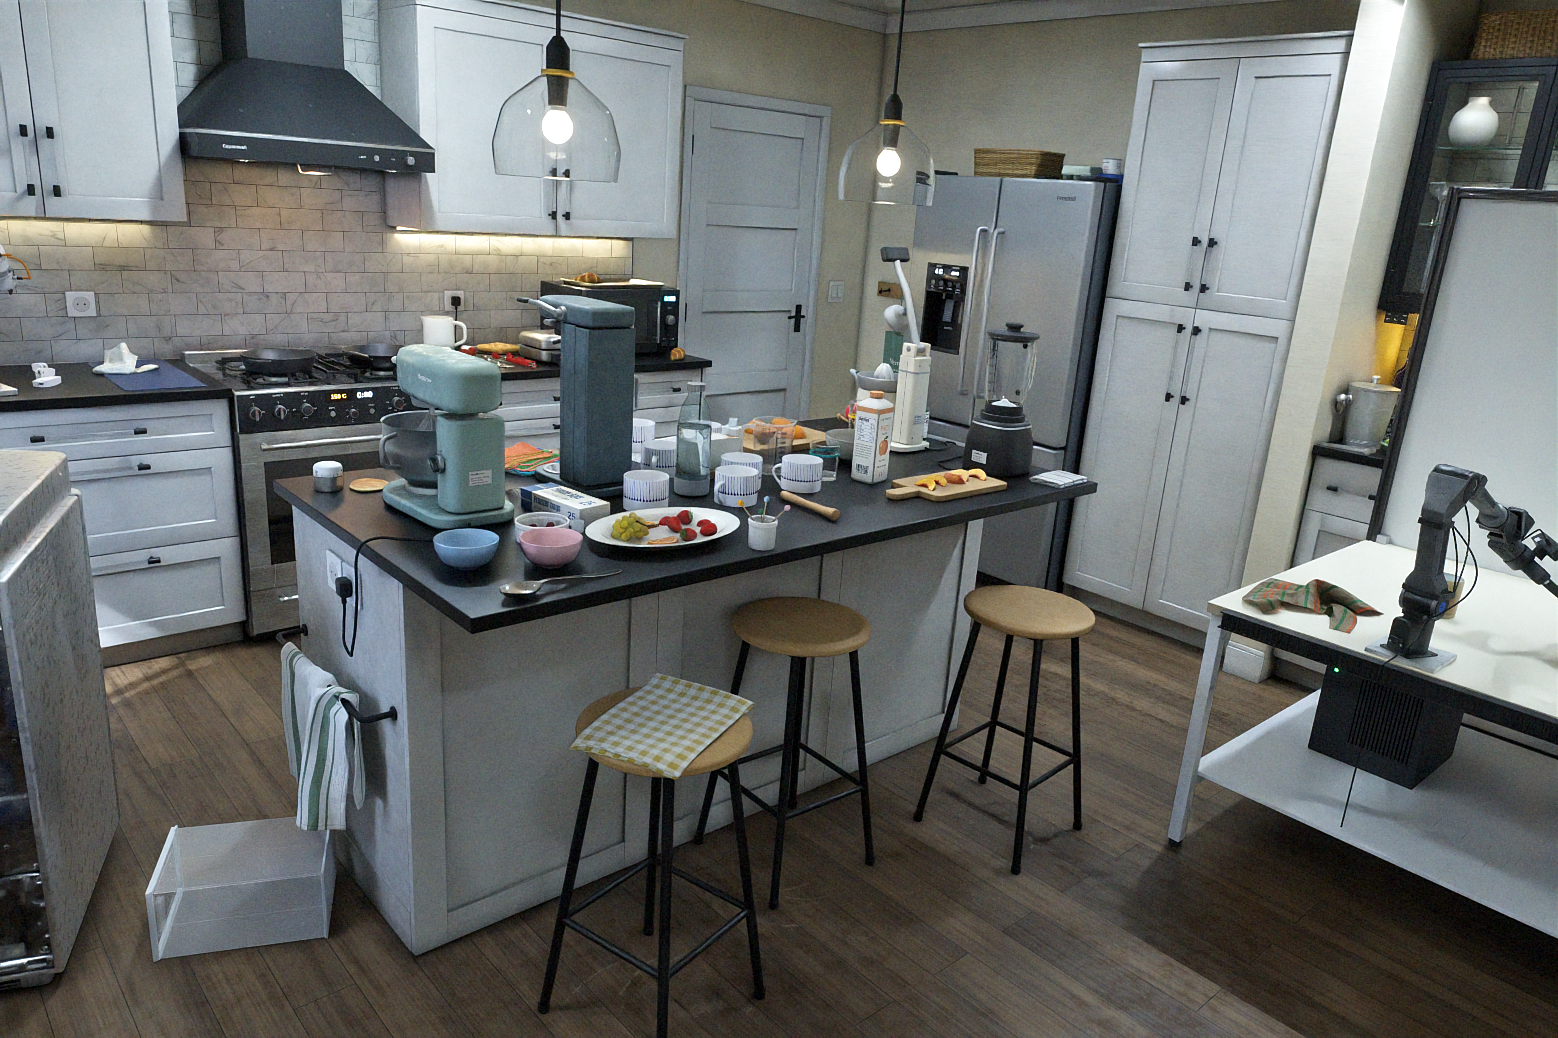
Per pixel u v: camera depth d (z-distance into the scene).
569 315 2.432
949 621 3.350
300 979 2.237
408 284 4.395
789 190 5.632
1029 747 2.719
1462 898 2.800
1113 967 2.447
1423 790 2.870
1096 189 4.167
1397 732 2.871
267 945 2.328
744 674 2.794
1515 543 2.540
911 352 3.160
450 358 2.209
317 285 4.160
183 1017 2.117
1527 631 2.699
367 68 4.076
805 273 5.840
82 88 3.240
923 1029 2.222
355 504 2.356
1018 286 4.478
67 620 2.288
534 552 2.009
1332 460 3.783
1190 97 3.981
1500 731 3.512
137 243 3.727
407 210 4.104
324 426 3.731
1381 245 3.745
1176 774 3.331
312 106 3.616
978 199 4.565
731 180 5.367
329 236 4.142
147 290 3.783
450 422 2.165
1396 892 2.806
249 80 3.518
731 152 5.323
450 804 2.292
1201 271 4.038
